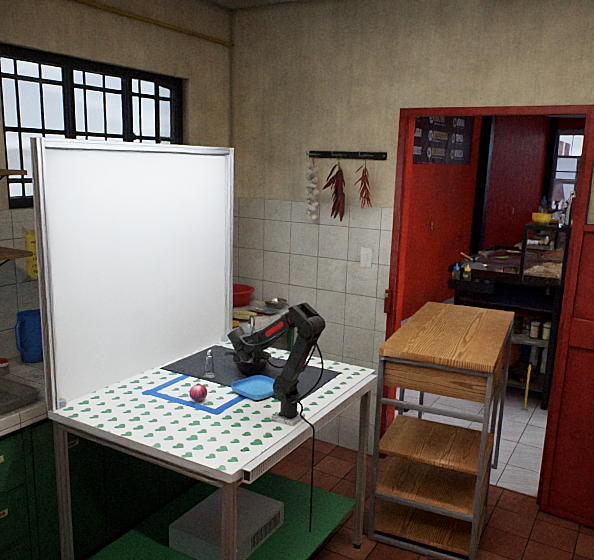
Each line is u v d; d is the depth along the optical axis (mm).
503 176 8981
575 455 3041
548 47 2850
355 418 3746
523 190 10032
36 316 2610
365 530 2971
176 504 2743
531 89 2919
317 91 3507
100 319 2305
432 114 3183
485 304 4925
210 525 2429
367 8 3270
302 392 2371
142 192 2408
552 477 3125
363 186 3320
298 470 3525
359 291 3583
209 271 2857
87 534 2536
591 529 3037
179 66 3390
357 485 2764
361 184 3326
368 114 3370
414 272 6726
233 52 3758
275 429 2048
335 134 3494
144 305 2504
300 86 3558
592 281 2867
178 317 2705
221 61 3699
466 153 7512
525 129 9591
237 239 3984
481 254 5223
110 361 2379
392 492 2847
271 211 3809
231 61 3777
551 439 3079
